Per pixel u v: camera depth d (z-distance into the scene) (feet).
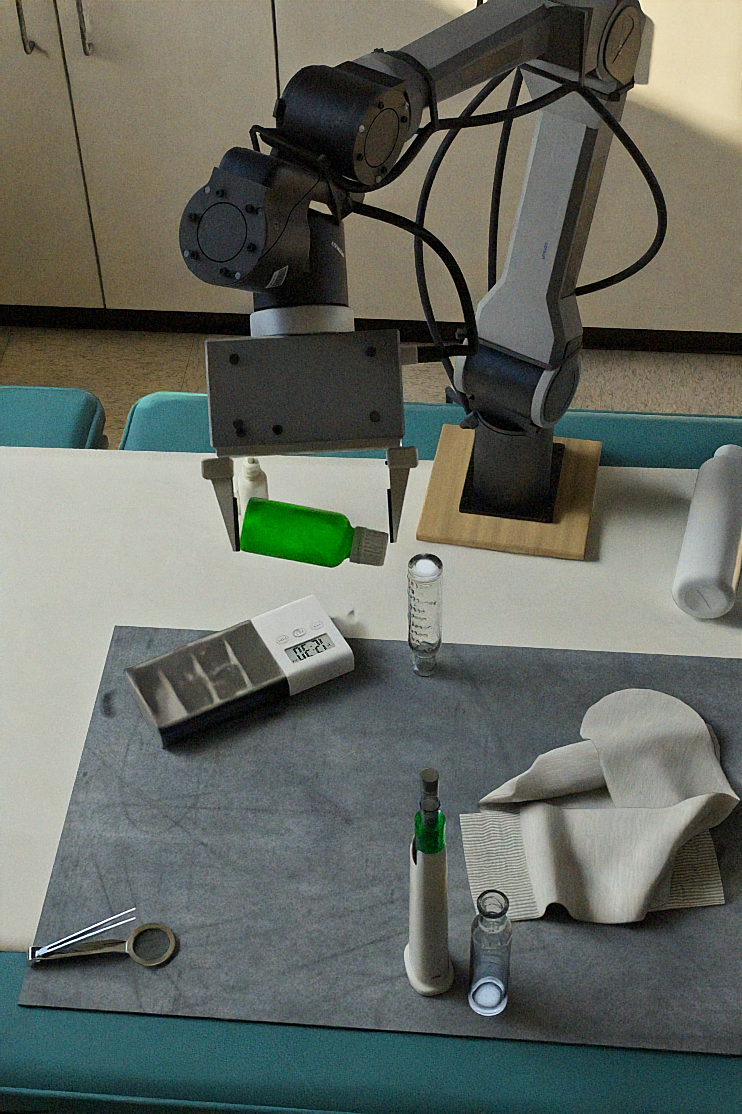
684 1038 3.615
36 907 3.880
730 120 7.817
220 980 3.732
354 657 4.367
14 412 5.068
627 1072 3.573
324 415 3.243
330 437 3.244
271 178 3.054
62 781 4.124
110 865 3.945
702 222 8.221
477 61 3.471
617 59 3.859
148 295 8.833
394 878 3.905
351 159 3.178
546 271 4.244
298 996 3.702
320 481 4.833
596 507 4.738
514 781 4.047
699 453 4.884
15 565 4.629
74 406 5.084
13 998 3.722
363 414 3.244
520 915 3.823
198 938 3.806
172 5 7.650
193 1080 3.589
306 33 7.691
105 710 4.263
